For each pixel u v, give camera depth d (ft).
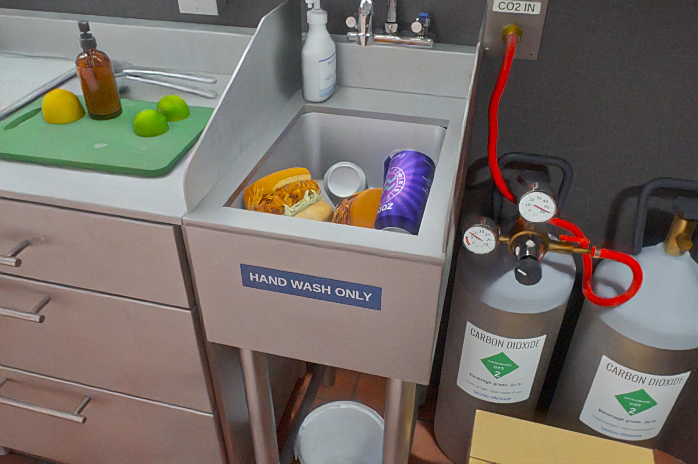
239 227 2.115
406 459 2.901
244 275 2.245
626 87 2.996
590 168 3.297
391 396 2.602
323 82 2.983
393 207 2.220
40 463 4.077
